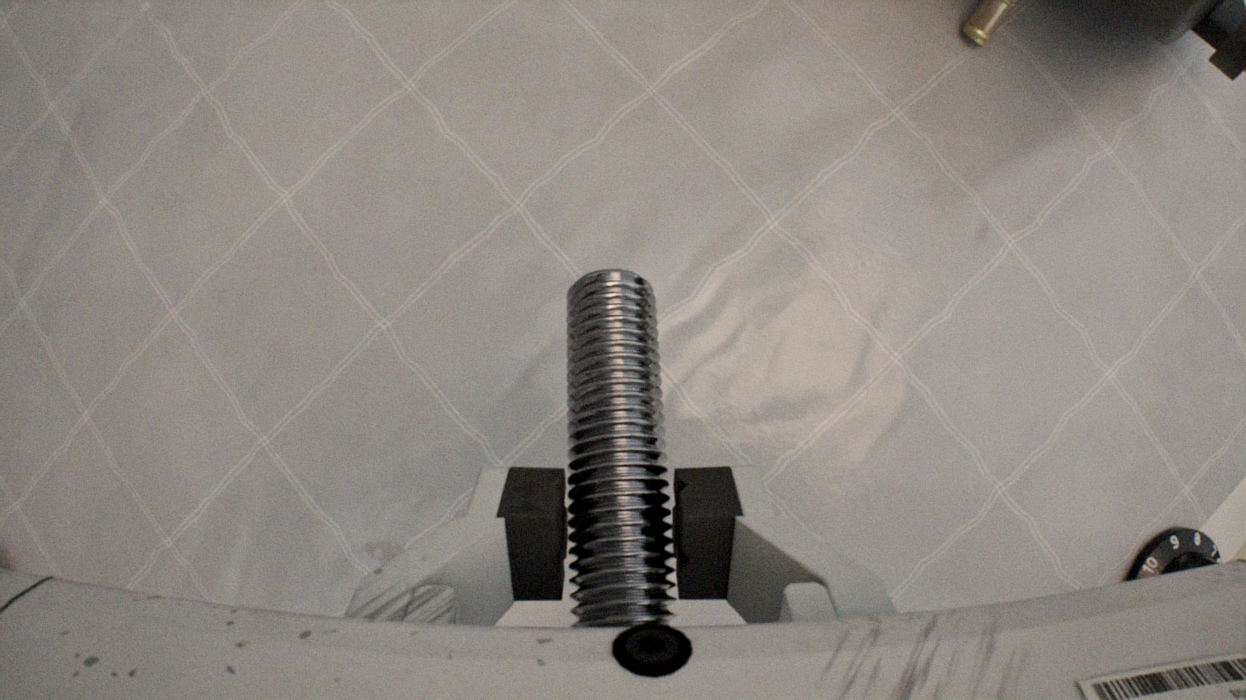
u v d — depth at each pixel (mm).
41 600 61
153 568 249
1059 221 250
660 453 113
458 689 58
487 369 251
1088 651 58
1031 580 243
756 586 97
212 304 254
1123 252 249
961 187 251
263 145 257
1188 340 247
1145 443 245
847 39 255
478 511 100
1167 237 249
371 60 258
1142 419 246
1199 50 253
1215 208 249
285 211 255
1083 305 248
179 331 253
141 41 261
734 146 253
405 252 253
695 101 255
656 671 60
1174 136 251
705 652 63
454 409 250
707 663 61
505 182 254
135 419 252
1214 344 246
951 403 247
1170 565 231
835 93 254
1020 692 55
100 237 256
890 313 249
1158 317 248
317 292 253
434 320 252
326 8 259
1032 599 68
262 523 249
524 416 250
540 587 104
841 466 247
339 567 248
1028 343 248
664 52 256
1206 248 249
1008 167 252
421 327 252
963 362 248
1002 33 254
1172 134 251
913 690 57
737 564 101
